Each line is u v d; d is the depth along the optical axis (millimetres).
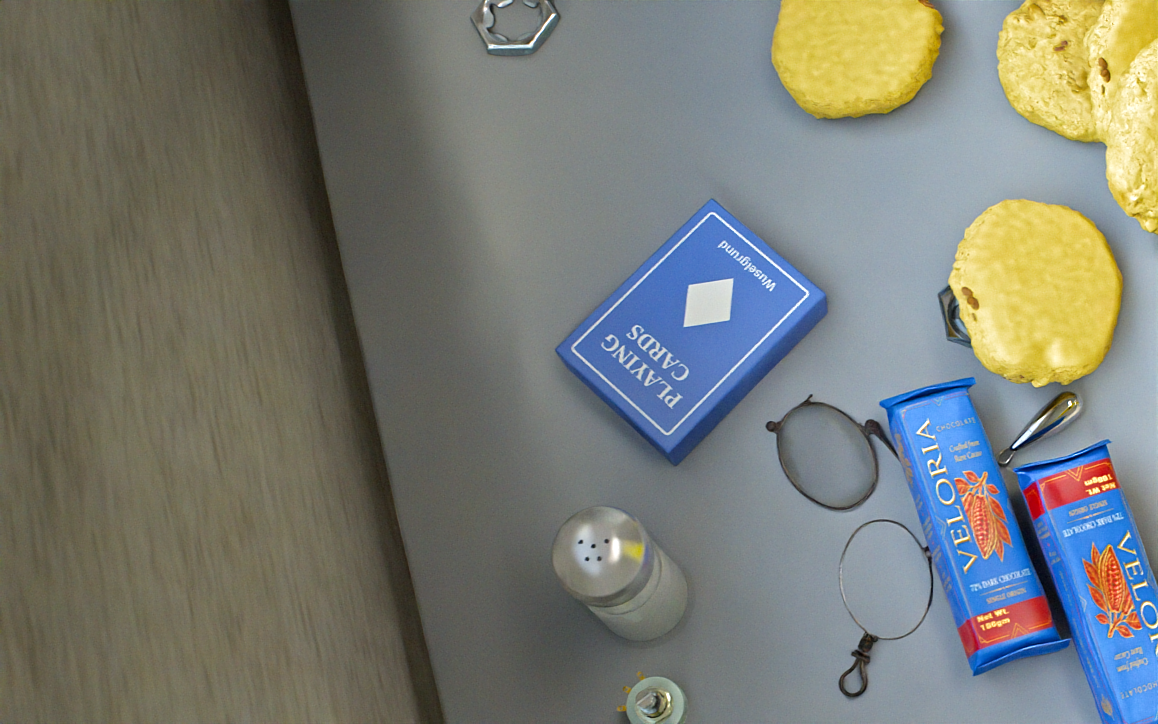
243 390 447
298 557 453
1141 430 491
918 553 481
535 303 508
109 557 323
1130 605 447
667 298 487
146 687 322
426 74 535
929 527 463
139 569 337
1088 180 517
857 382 497
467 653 474
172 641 343
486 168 523
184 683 343
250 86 553
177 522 367
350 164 525
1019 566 454
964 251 472
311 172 611
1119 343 500
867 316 504
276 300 509
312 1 545
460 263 513
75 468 319
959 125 524
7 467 288
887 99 508
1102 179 517
